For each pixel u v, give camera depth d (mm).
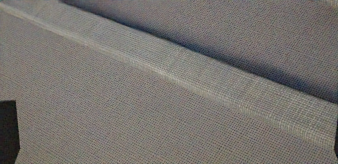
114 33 235
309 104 189
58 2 257
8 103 101
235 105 199
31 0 263
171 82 216
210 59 213
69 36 244
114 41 232
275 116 191
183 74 212
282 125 189
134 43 229
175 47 221
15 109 105
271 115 191
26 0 264
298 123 186
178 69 214
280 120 189
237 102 198
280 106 192
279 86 197
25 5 262
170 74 214
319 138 182
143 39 229
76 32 242
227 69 208
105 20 242
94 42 236
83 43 240
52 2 258
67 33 244
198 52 218
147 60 221
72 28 244
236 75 205
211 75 208
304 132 185
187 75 211
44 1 260
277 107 192
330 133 181
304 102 190
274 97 195
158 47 224
